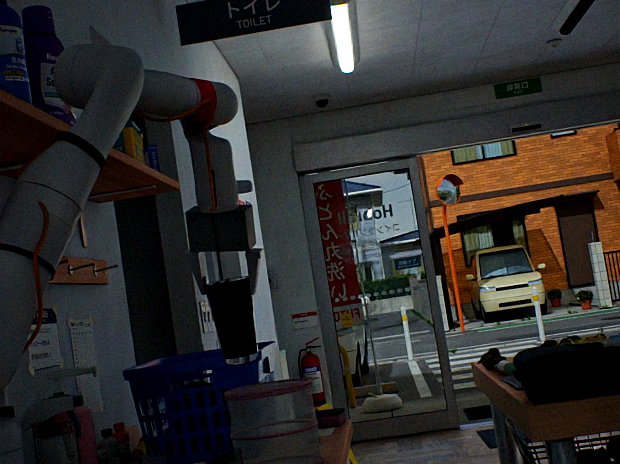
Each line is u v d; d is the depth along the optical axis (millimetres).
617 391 2434
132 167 1838
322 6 3550
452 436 6591
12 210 1113
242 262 4598
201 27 3588
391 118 7000
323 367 6942
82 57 1203
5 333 1061
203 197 1545
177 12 3600
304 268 6996
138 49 3015
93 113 1168
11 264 1083
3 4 1402
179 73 3685
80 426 1467
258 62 5362
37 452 1524
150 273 3485
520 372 2514
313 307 6974
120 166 1806
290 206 7032
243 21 3575
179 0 3957
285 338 6980
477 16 5099
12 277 1079
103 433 1885
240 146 5232
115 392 2191
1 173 1690
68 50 1220
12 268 1082
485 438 6288
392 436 6976
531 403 2474
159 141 3356
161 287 3478
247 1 3577
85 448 1533
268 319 5267
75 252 2060
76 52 1212
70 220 1140
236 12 3579
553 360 2471
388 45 5424
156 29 3363
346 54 5221
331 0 4421
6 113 1259
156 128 3359
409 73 6227
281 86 6041
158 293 3478
